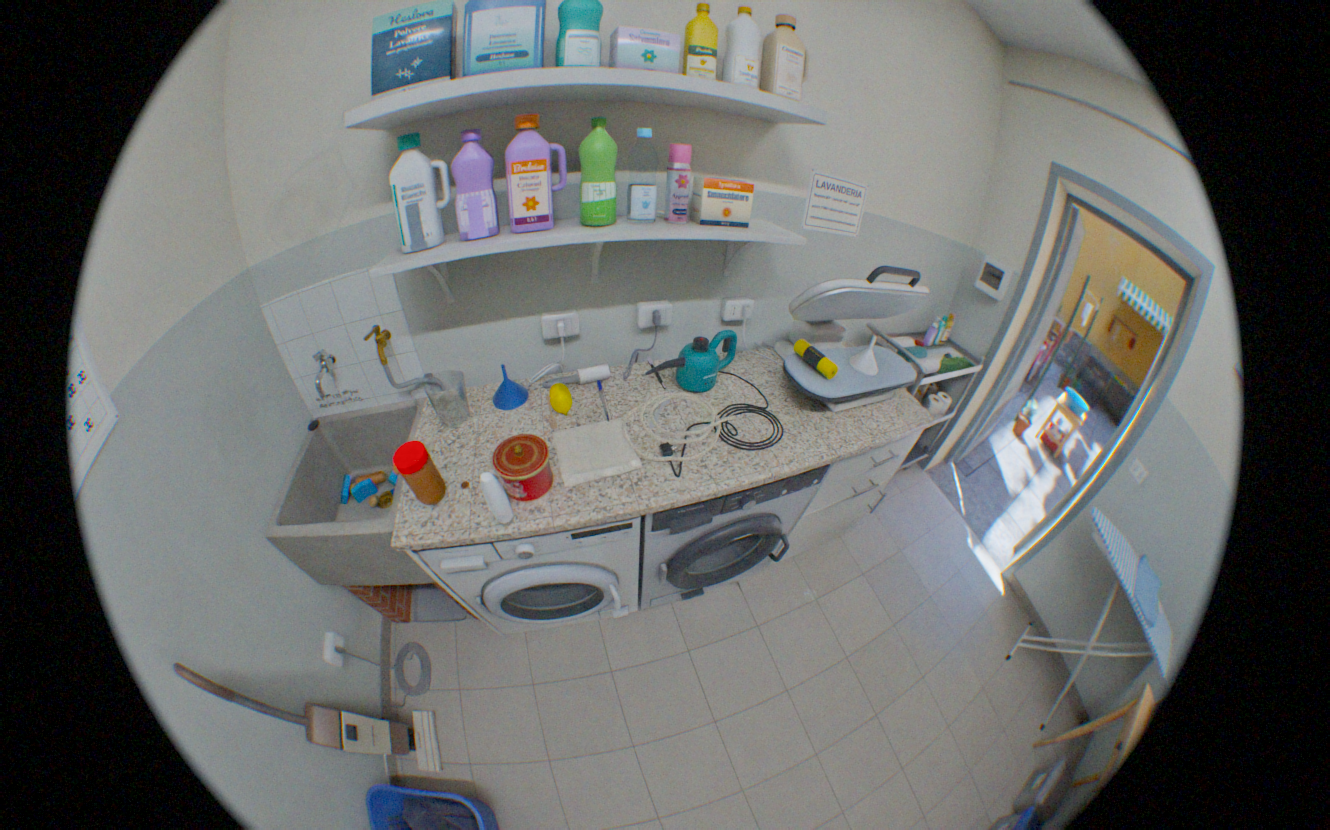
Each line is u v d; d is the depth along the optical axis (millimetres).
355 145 539
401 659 1006
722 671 1160
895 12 543
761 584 1477
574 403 1052
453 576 809
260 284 603
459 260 867
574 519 744
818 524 1331
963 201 1186
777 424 1013
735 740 922
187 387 325
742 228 884
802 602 1393
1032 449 2194
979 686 851
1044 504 1668
